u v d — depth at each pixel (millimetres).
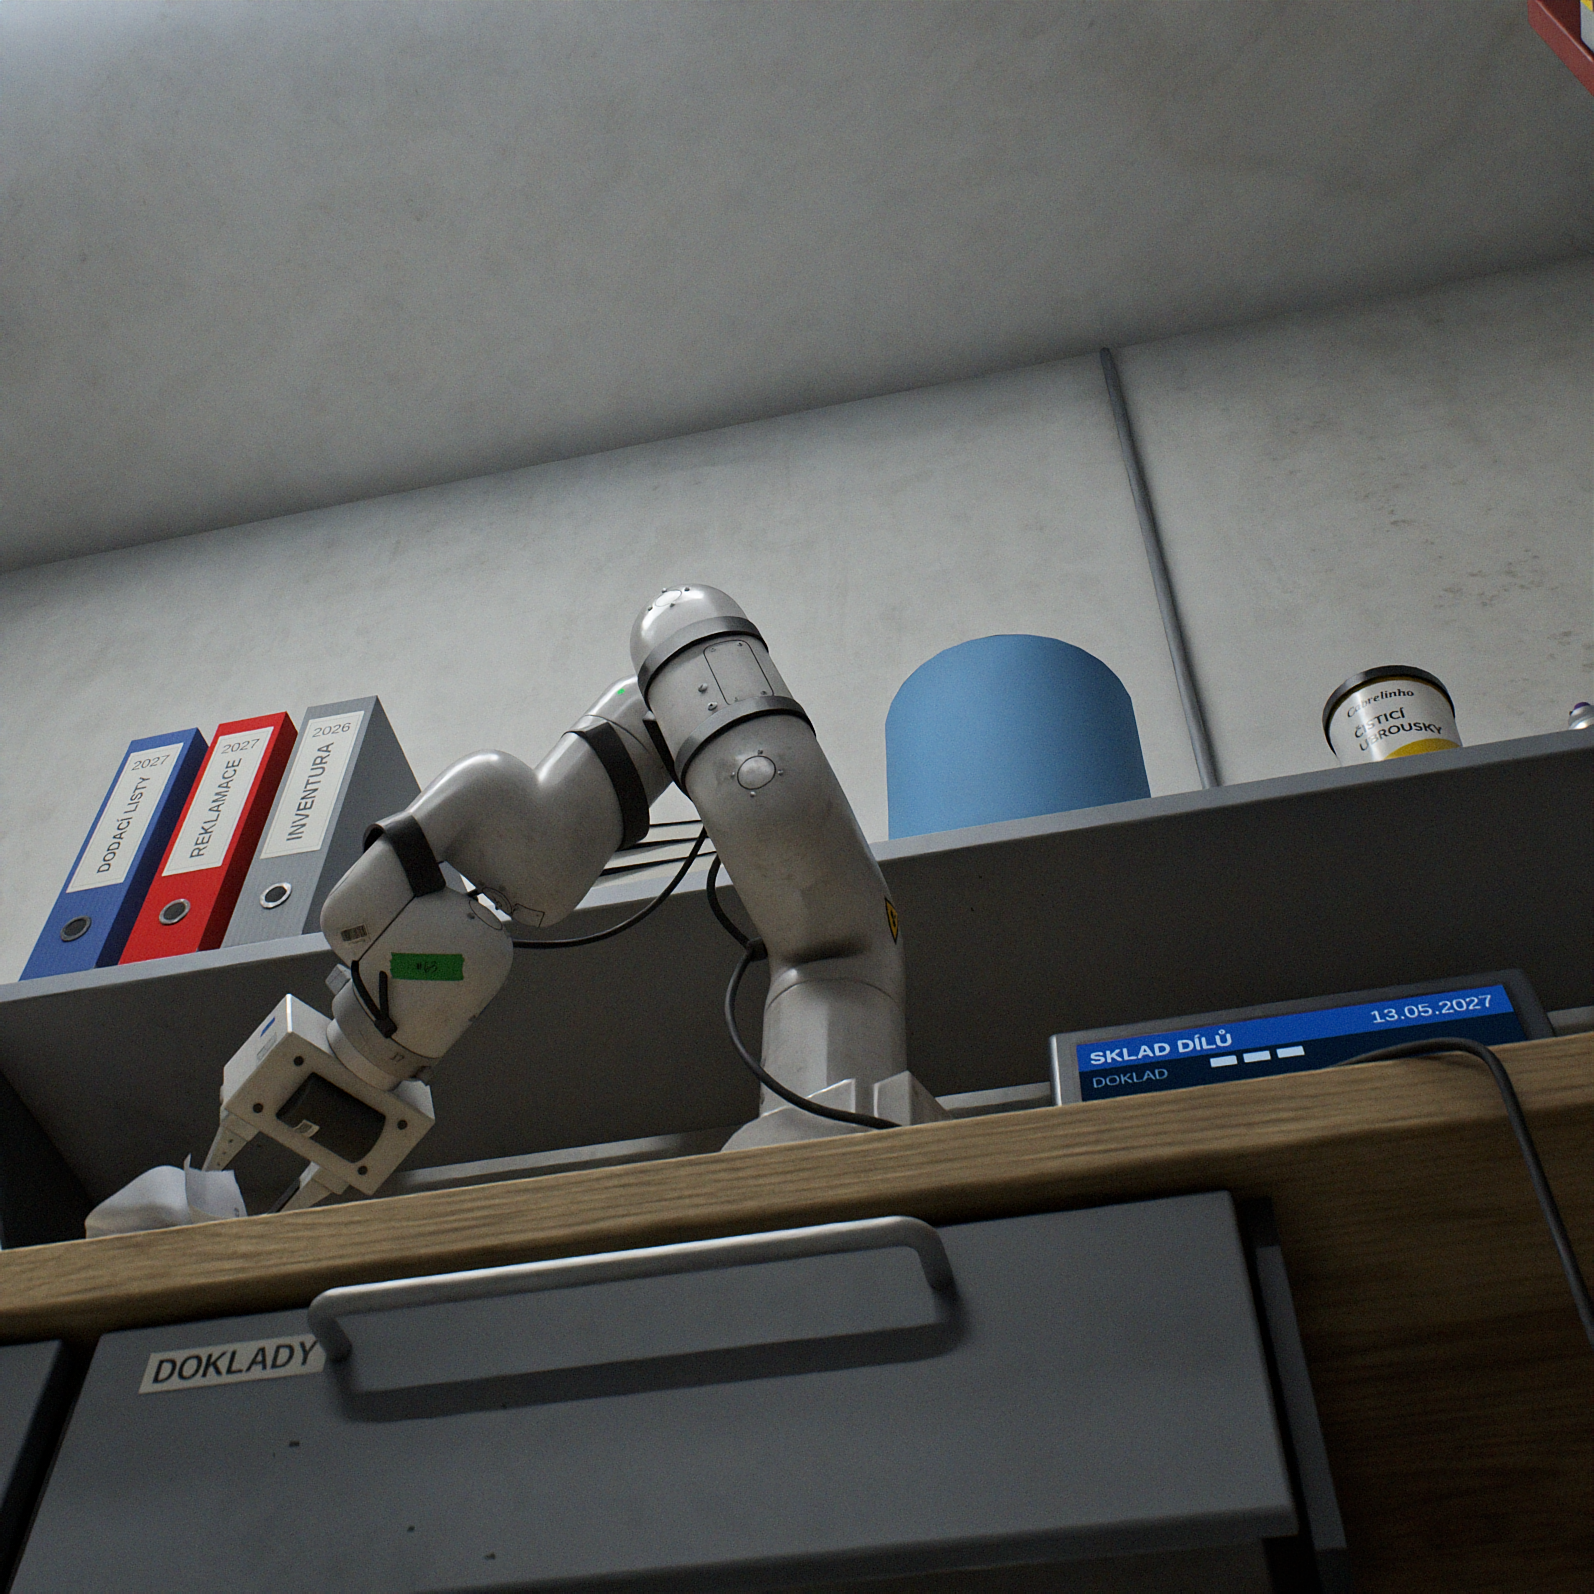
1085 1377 701
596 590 2472
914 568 2336
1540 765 1416
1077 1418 689
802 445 2644
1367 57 2405
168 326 2676
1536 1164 700
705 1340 753
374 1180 1200
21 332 2689
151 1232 855
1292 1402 692
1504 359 2390
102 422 2769
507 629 2449
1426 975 1544
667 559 2491
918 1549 666
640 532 2562
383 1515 726
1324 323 2566
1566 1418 845
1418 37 2388
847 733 2109
